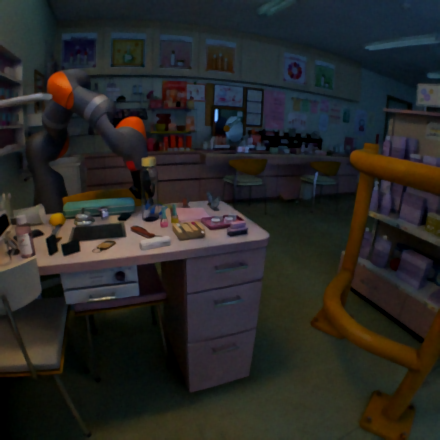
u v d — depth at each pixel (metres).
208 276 0.905
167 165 3.566
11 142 1.516
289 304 1.779
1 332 0.771
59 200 1.356
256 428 0.947
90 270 0.760
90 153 3.359
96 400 1.025
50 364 0.699
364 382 1.127
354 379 1.154
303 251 2.562
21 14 1.417
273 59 3.725
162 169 3.559
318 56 3.952
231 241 0.899
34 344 0.753
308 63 3.935
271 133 4.225
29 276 0.633
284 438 0.895
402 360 0.815
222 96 3.842
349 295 1.859
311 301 1.807
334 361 1.282
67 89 0.961
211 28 3.304
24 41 1.594
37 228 0.942
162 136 3.743
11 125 1.429
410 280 1.438
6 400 0.912
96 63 2.952
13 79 1.291
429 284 1.443
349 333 0.976
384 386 1.084
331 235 2.959
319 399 1.066
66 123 1.180
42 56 2.181
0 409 0.859
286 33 3.368
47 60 2.361
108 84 3.203
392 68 4.172
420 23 2.109
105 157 3.287
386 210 1.629
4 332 0.775
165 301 1.113
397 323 1.512
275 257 2.437
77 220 0.984
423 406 0.925
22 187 1.769
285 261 2.367
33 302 0.958
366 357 1.284
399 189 1.627
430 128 1.432
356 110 4.814
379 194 1.702
